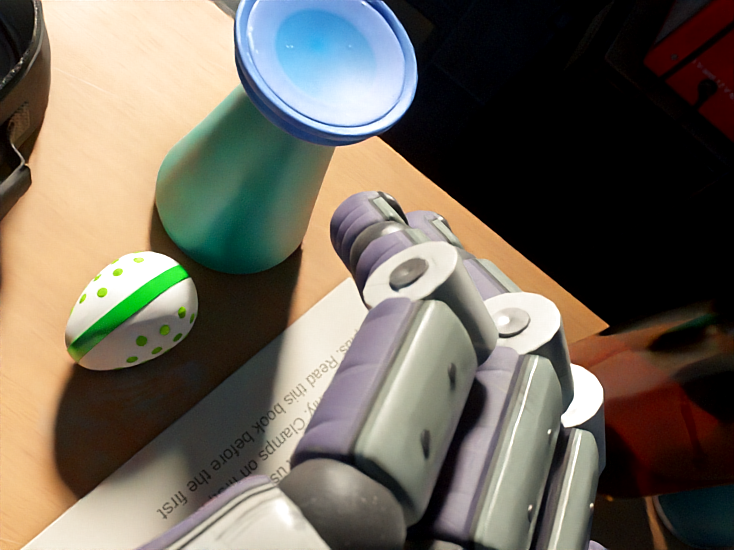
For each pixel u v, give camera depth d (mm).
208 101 422
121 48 411
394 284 104
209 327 381
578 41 1218
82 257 368
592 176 1141
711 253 1138
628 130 1051
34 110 358
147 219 387
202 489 352
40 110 367
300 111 276
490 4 1921
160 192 377
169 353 370
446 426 94
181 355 371
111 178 386
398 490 84
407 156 1668
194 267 388
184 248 377
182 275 342
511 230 1313
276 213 350
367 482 82
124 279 329
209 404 365
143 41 418
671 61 970
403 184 456
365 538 79
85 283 365
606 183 1137
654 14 1059
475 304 105
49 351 349
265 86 273
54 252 363
